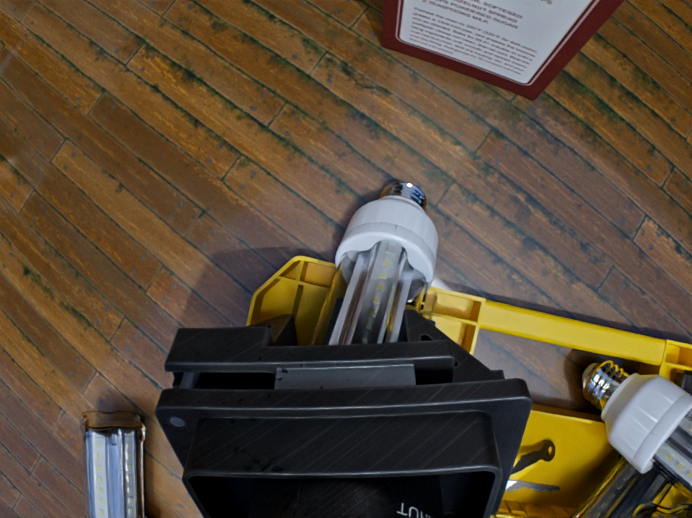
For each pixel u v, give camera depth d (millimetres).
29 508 284
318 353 146
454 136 288
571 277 282
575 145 285
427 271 232
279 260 287
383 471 116
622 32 288
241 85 293
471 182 286
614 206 283
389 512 112
